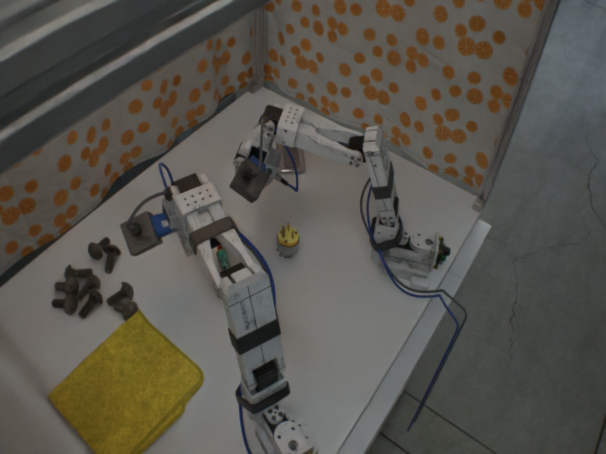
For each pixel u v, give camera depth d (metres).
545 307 1.787
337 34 1.040
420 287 0.863
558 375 1.611
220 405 0.726
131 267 0.877
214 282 0.581
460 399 1.552
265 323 0.588
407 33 0.959
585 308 1.788
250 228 0.947
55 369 0.745
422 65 0.968
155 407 0.709
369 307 0.847
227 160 1.064
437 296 0.849
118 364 0.748
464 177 1.051
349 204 0.998
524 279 1.866
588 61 2.976
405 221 0.976
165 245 0.912
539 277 1.875
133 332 0.786
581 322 1.748
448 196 1.026
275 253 0.912
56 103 0.090
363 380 0.761
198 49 1.032
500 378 1.601
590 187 2.220
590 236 2.023
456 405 1.539
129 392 0.721
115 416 0.696
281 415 0.646
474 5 0.833
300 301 0.849
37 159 0.803
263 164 0.770
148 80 0.948
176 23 0.109
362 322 0.828
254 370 0.614
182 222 0.625
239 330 0.572
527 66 0.804
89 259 0.883
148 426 0.690
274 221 0.961
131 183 1.009
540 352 1.666
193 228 0.613
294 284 0.870
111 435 0.678
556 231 2.033
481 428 1.491
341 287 0.871
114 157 0.985
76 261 0.878
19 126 0.086
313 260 0.906
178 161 1.056
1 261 0.840
